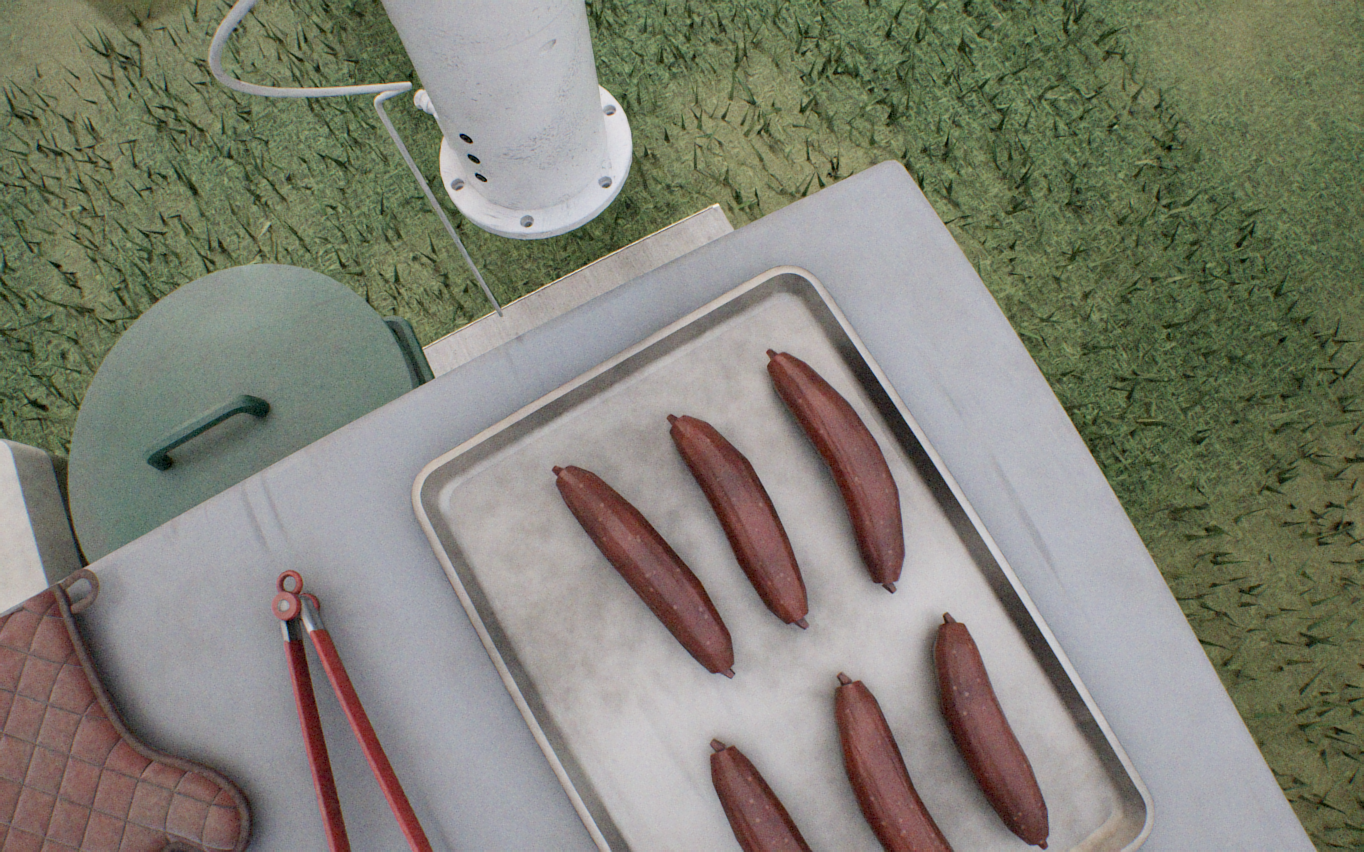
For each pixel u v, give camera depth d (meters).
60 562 0.817
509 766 0.414
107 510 0.743
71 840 0.378
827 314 0.457
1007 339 0.467
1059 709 0.414
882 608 0.430
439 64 0.349
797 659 0.424
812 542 0.439
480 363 0.469
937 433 0.454
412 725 0.419
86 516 0.754
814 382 0.432
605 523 0.413
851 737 0.390
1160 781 0.405
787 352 0.465
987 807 0.403
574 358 0.468
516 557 0.439
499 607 0.433
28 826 0.380
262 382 0.753
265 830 0.406
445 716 0.421
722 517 0.419
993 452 0.451
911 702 0.418
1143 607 0.428
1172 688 0.417
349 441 0.458
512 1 0.315
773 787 0.409
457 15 0.313
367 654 0.429
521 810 0.408
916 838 0.372
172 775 0.392
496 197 0.471
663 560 0.408
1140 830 0.384
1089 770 0.406
